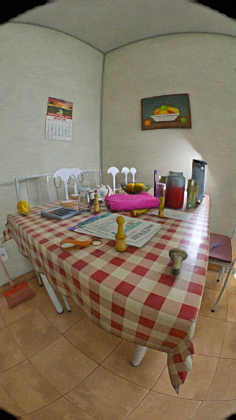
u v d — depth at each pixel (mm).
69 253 281
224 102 720
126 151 1427
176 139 1107
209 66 599
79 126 1261
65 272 264
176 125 1044
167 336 154
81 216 514
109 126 1443
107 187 863
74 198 816
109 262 257
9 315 650
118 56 1005
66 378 342
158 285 198
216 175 1005
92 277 218
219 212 1071
